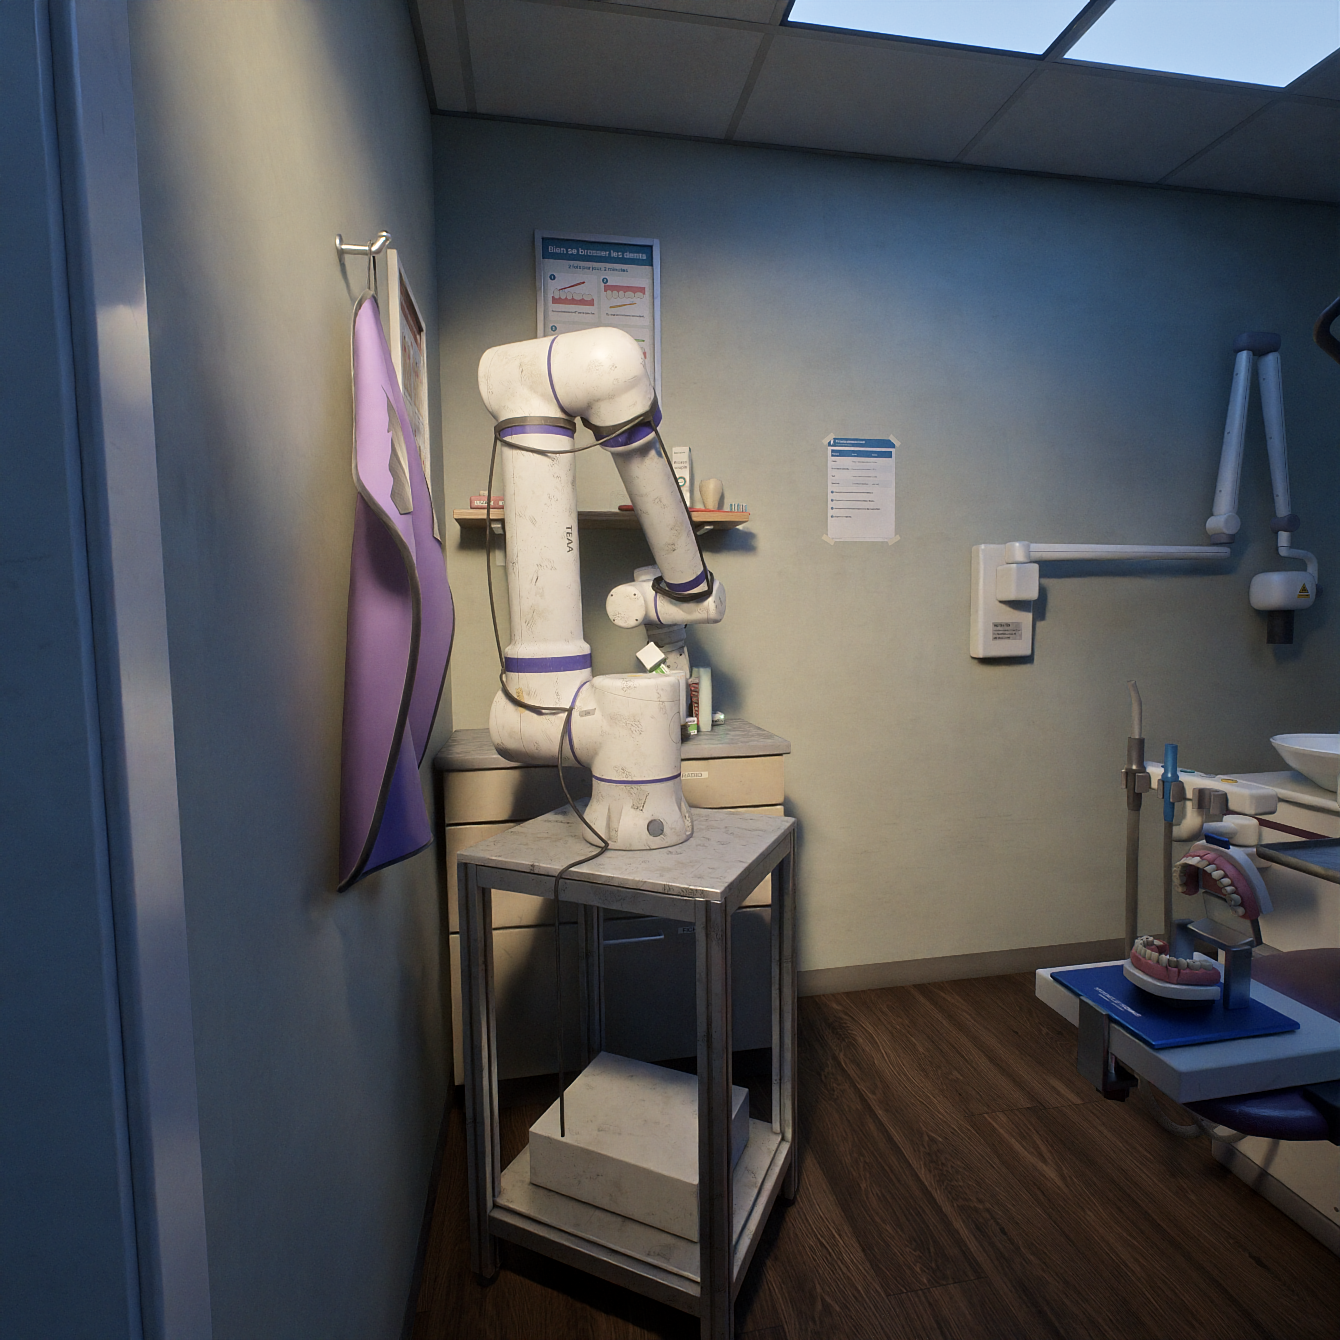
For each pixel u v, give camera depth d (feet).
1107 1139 5.327
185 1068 1.487
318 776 2.582
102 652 1.279
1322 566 8.159
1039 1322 3.958
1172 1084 2.004
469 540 6.528
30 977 1.264
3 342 1.193
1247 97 6.190
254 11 2.166
